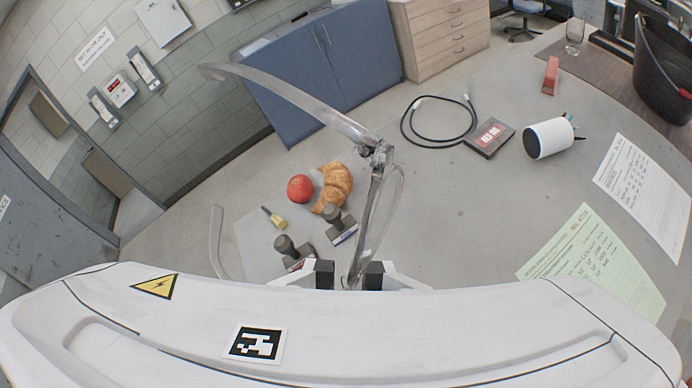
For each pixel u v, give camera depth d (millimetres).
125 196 3189
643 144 314
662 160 267
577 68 523
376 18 1776
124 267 72
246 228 586
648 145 304
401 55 2156
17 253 994
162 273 74
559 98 491
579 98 465
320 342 52
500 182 433
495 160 465
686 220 176
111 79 1452
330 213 422
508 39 2225
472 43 2135
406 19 1739
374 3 1684
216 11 1589
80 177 2456
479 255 373
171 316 53
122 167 1922
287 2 1791
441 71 2243
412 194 490
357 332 56
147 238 2274
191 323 52
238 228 595
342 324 59
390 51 2024
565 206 351
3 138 1004
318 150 2103
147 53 1510
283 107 1940
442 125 572
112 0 1089
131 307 52
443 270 382
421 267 398
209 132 2203
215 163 2422
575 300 54
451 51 2097
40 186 1466
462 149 511
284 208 583
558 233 332
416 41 1885
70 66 1163
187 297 63
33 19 694
